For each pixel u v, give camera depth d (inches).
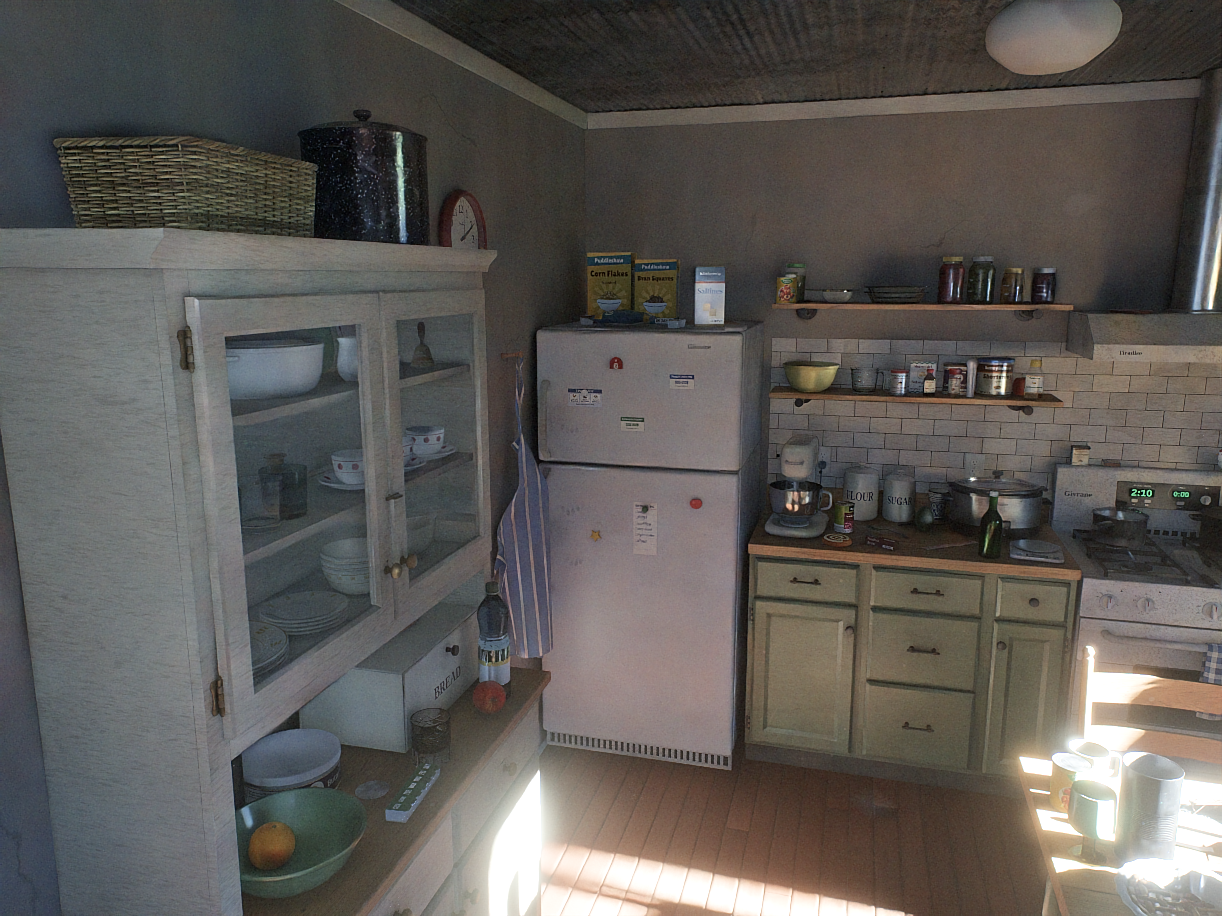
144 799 54.74
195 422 50.25
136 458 50.17
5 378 51.46
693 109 146.78
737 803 131.35
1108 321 125.54
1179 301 129.12
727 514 129.07
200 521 51.04
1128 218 134.40
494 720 83.26
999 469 145.56
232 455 52.12
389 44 91.13
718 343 124.79
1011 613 125.37
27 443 51.94
